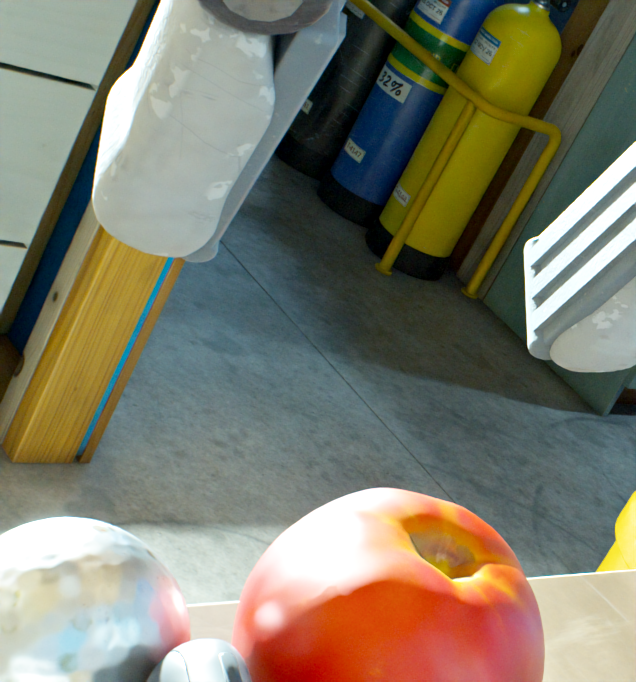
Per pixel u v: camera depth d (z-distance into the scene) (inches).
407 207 125.36
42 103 61.65
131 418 82.15
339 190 130.44
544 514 100.61
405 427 100.56
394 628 9.89
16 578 9.06
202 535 76.06
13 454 72.21
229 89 4.75
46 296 77.44
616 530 70.26
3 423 72.93
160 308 72.65
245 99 4.78
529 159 129.08
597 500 107.49
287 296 108.94
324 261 119.16
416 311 120.66
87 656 9.01
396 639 9.87
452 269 134.82
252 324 101.45
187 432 84.19
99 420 74.59
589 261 6.10
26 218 64.70
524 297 128.69
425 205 124.87
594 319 6.16
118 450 78.61
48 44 60.10
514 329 129.20
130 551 9.55
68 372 71.09
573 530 100.91
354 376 103.21
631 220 5.94
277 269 112.36
